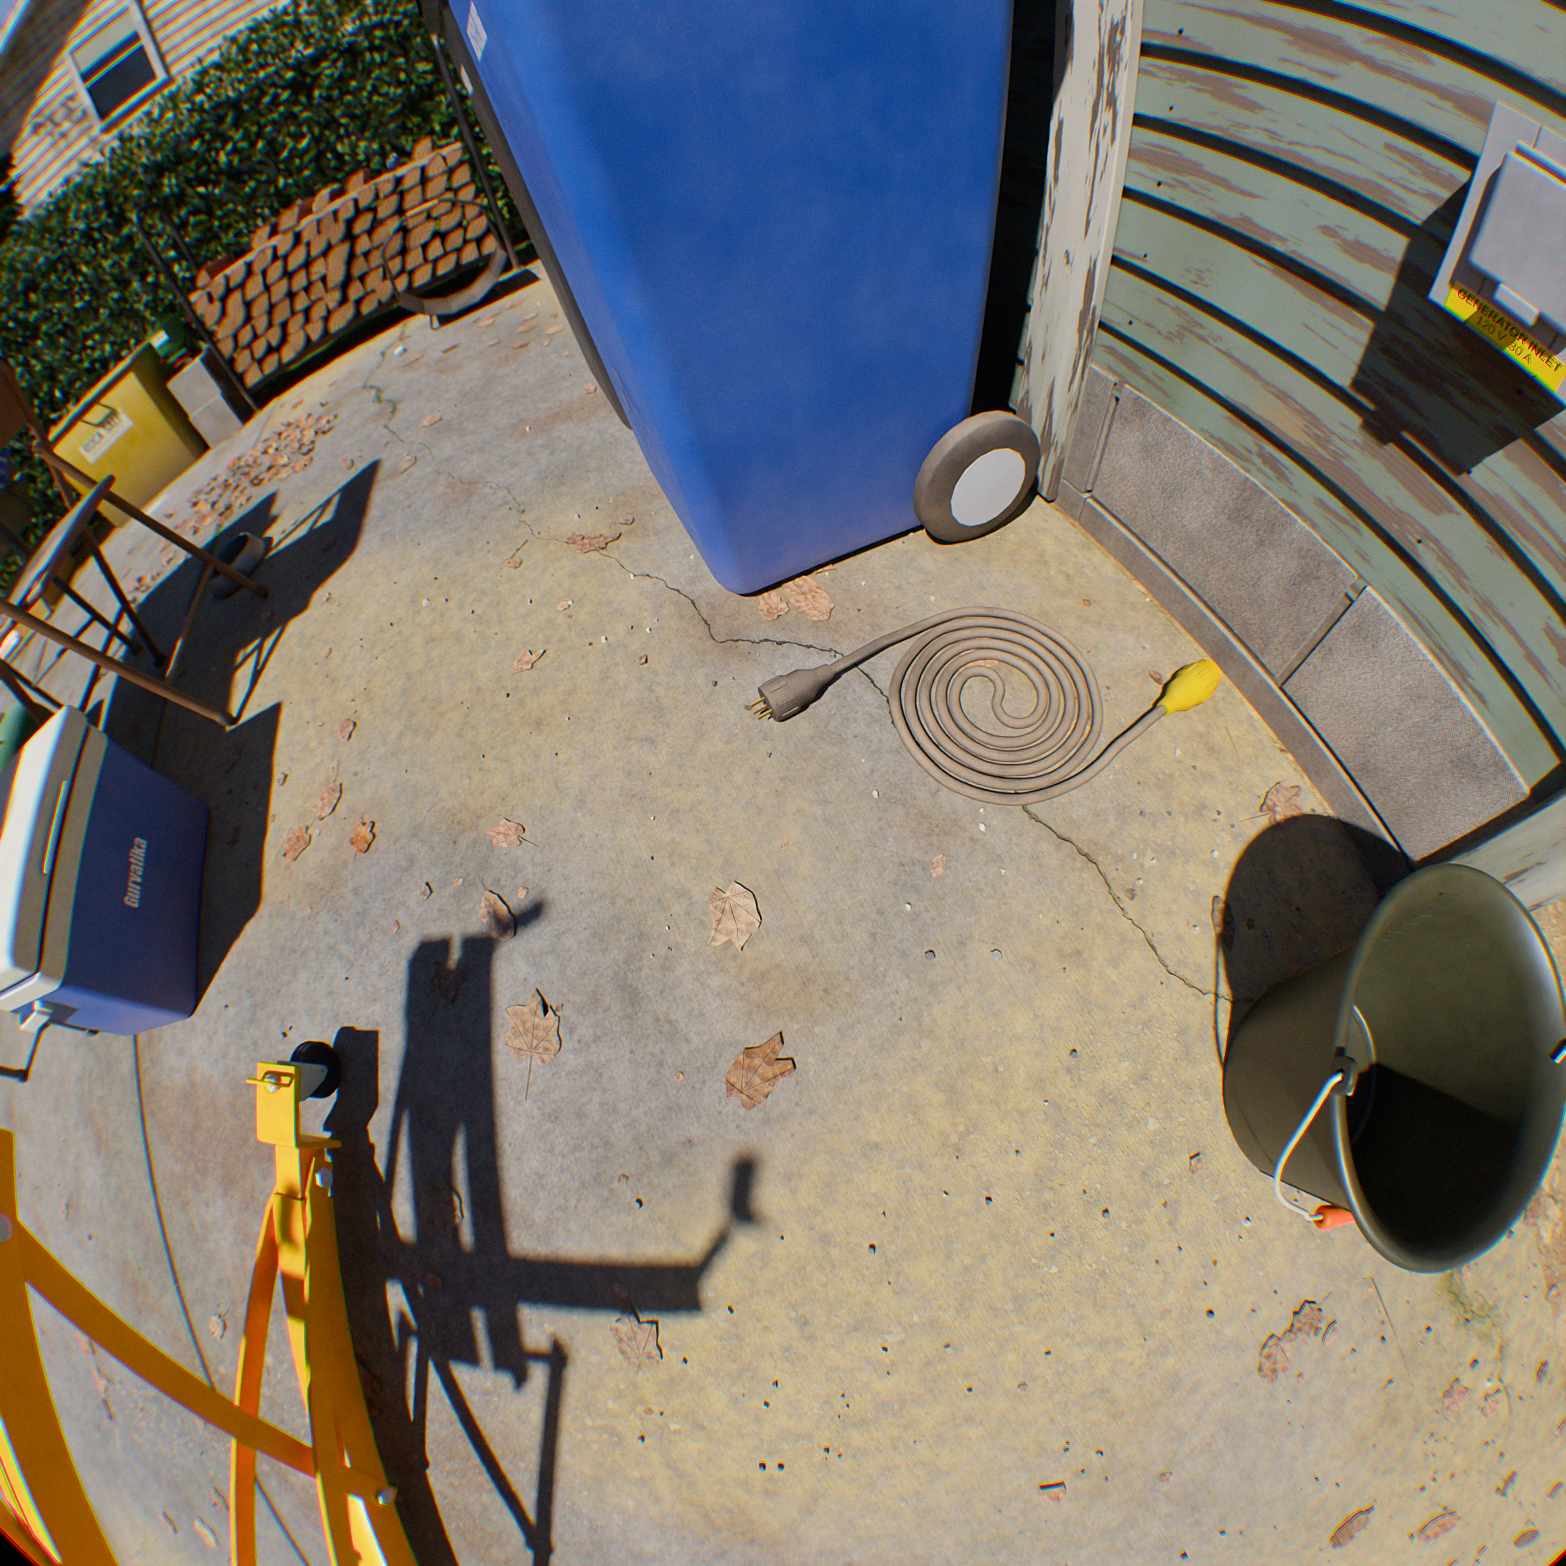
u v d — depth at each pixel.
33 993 0.356
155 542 1.383
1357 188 0.222
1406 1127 0.341
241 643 0.957
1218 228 0.373
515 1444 0.336
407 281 1.706
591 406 1.143
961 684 0.698
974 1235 0.436
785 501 0.675
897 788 0.658
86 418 1.185
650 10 0.207
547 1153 0.506
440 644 0.849
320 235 1.360
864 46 0.269
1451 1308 0.246
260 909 0.664
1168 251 0.438
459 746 0.751
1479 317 0.175
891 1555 0.256
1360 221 0.244
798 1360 0.391
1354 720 0.502
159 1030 0.578
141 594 1.214
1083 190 0.454
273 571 1.062
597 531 0.923
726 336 0.470
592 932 0.615
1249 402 0.462
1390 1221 0.242
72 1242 0.365
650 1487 0.316
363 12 0.970
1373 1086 0.415
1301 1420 0.246
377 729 0.786
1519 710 0.305
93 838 0.492
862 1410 0.358
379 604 0.924
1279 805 0.585
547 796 0.700
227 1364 0.330
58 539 0.520
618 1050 0.554
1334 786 0.558
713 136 0.309
